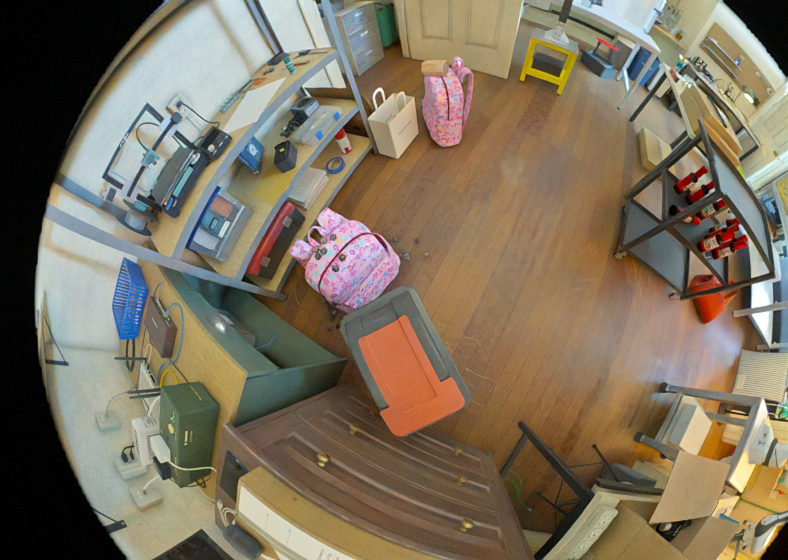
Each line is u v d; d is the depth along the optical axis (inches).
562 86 52.29
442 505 20.05
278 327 43.04
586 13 28.10
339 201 50.30
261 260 37.53
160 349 14.96
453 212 49.49
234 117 20.80
